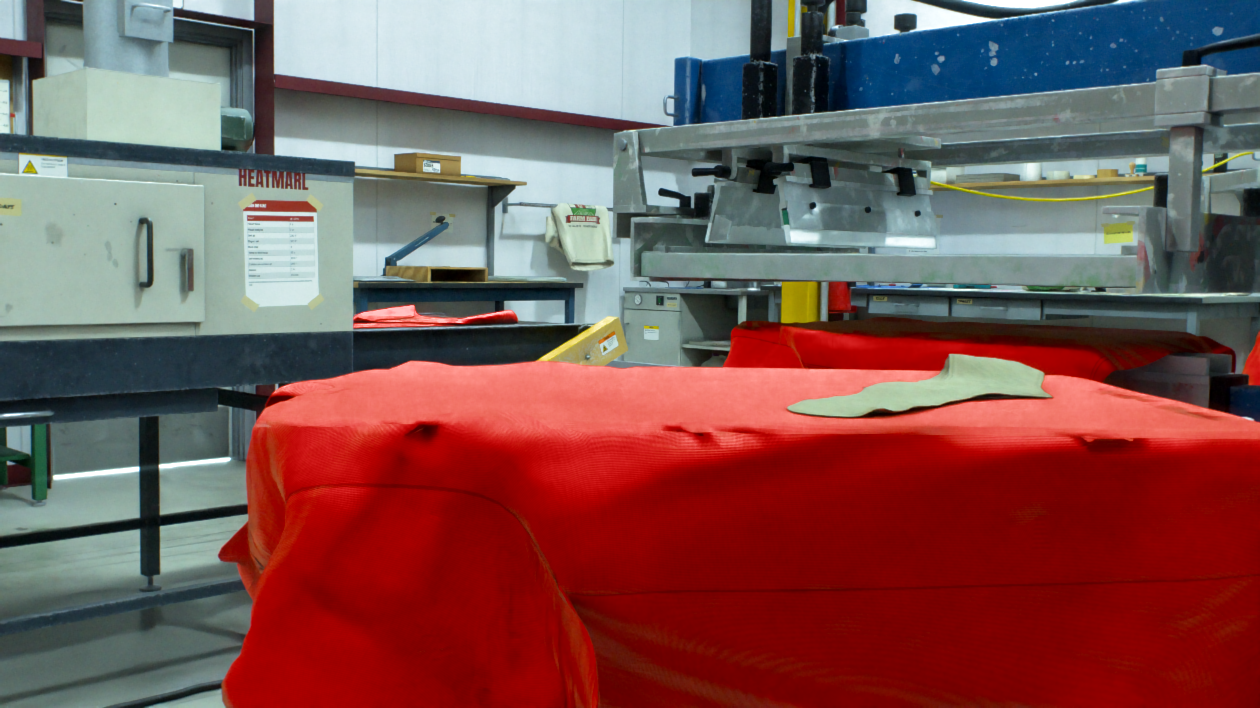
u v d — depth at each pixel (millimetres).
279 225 3018
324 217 3105
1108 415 790
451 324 3713
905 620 700
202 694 2881
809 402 810
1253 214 1729
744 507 668
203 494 5340
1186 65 1420
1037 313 5822
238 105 6142
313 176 3076
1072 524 690
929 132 1650
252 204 2965
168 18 3158
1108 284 1444
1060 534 692
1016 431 691
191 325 2876
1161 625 724
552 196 7618
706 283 8153
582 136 7764
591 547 658
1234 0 1542
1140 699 750
